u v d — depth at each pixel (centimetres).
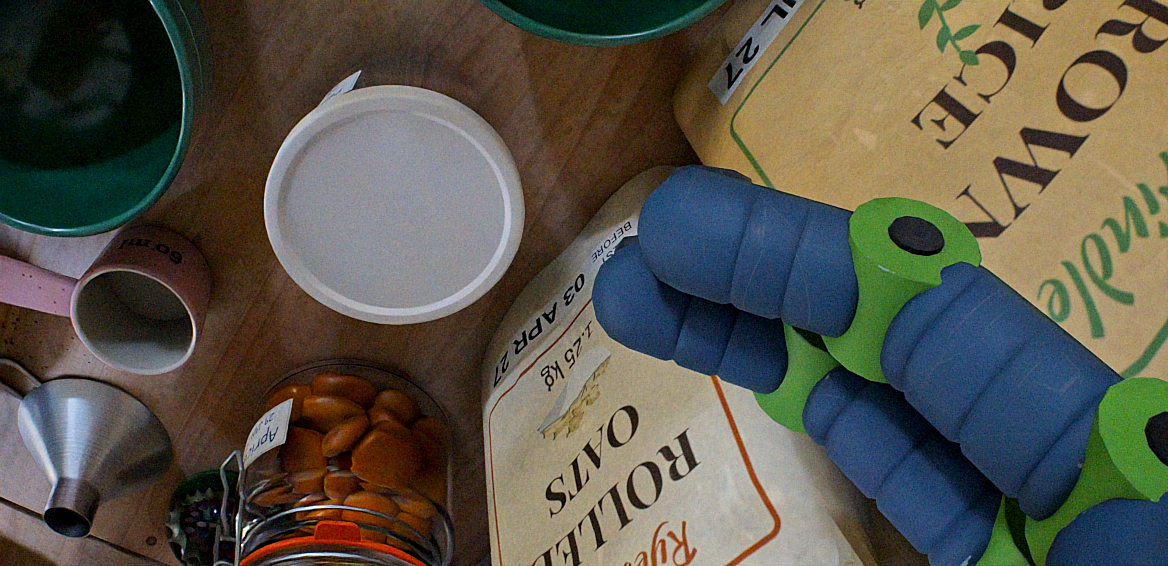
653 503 23.8
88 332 31.3
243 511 30.9
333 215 26.6
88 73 27.5
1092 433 5.8
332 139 25.0
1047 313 14.0
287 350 38.1
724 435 23.0
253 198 33.1
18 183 25.4
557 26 24.5
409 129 25.3
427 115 25.0
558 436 29.6
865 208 7.9
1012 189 15.8
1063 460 5.9
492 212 27.6
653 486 24.0
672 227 8.1
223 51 29.2
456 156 26.1
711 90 29.2
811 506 20.2
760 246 7.8
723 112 27.9
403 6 29.6
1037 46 16.5
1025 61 16.7
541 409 31.8
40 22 25.6
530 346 34.3
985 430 6.5
